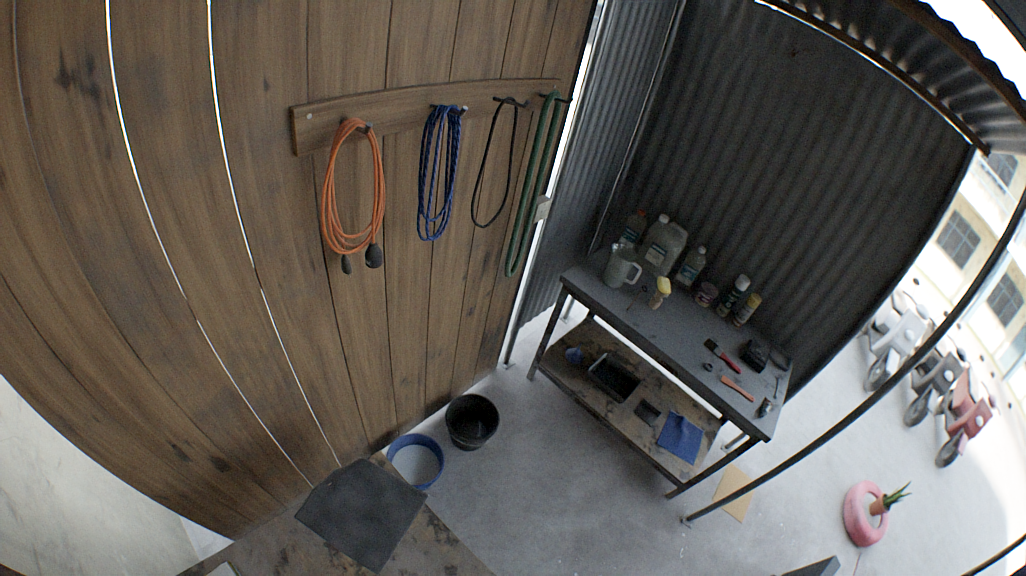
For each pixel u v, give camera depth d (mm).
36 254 291
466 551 882
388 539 866
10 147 175
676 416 2011
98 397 499
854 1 552
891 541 1450
